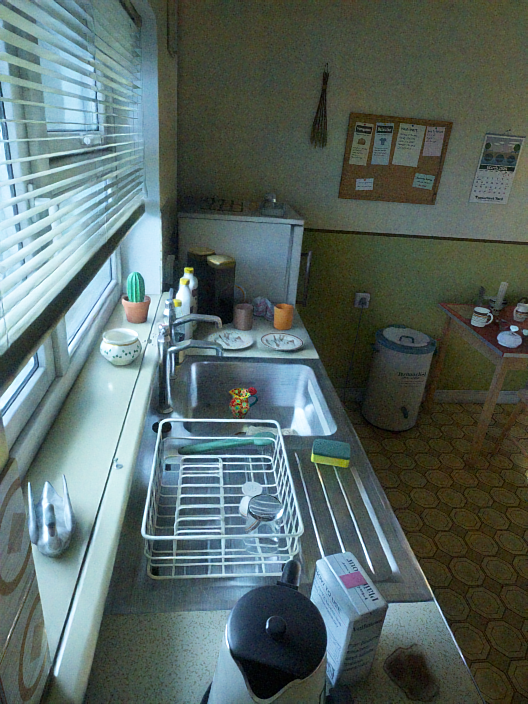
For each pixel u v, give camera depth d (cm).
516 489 255.8
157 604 80.1
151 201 166.3
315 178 264.3
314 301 295.7
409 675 72.6
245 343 177.9
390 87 248.6
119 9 116.2
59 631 59.4
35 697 49.1
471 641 174.2
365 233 280.5
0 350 51.9
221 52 234.2
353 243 282.4
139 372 123.5
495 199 279.3
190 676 70.0
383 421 291.1
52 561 68.6
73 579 66.2
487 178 273.6
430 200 275.3
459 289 302.3
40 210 62.5
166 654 72.6
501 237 290.3
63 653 57.0
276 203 237.2
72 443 93.8
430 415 319.5
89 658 57.2
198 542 93.7
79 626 60.2
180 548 92.1
